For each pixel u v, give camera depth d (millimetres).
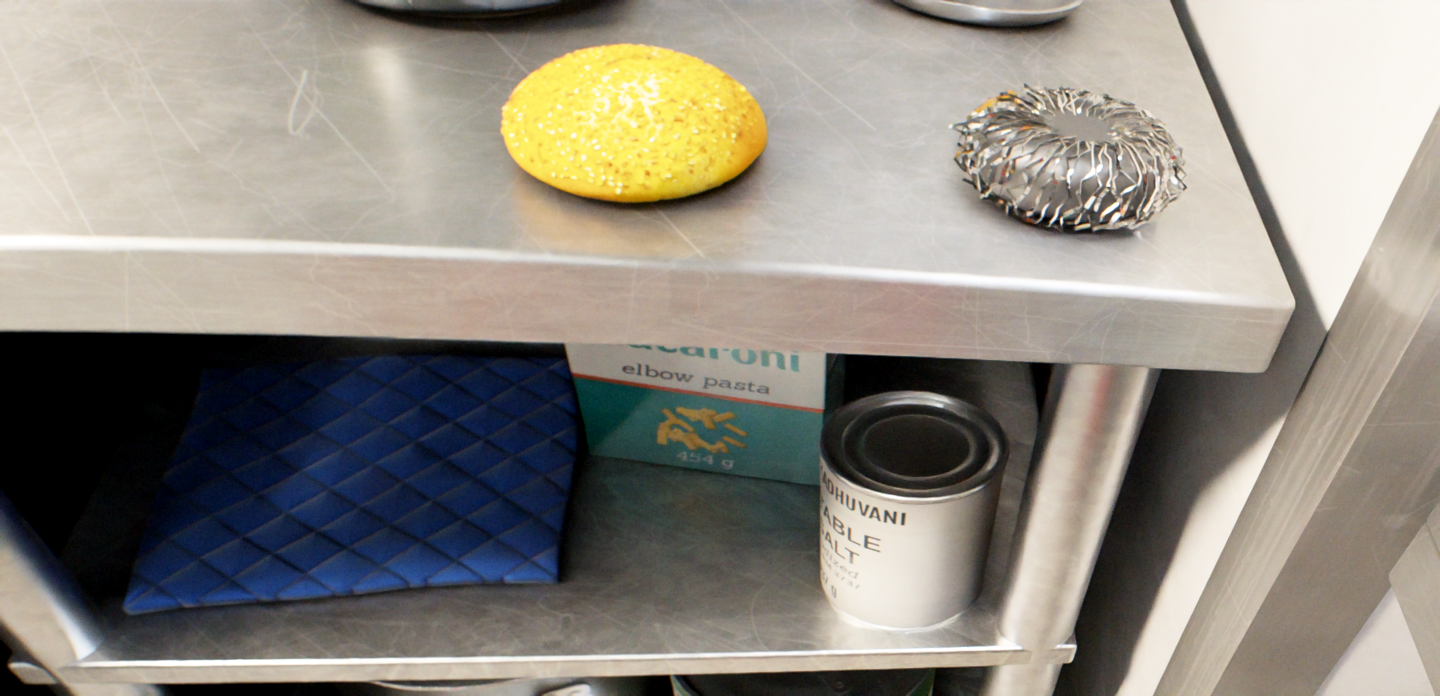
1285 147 464
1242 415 507
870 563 549
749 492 633
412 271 301
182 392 568
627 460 625
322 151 313
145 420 549
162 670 470
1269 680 541
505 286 313
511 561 551
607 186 320
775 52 418
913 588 567
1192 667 566
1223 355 404
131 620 476
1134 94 467
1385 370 374
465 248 302
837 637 585
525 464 593
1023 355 384
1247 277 393
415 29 370
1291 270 456
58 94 299
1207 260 394
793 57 418
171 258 276
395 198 308
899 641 594
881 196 370
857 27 448
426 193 313
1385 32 380
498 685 637
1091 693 788
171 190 286
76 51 315
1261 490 479
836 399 627
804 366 571
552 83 315
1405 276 362
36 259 264
